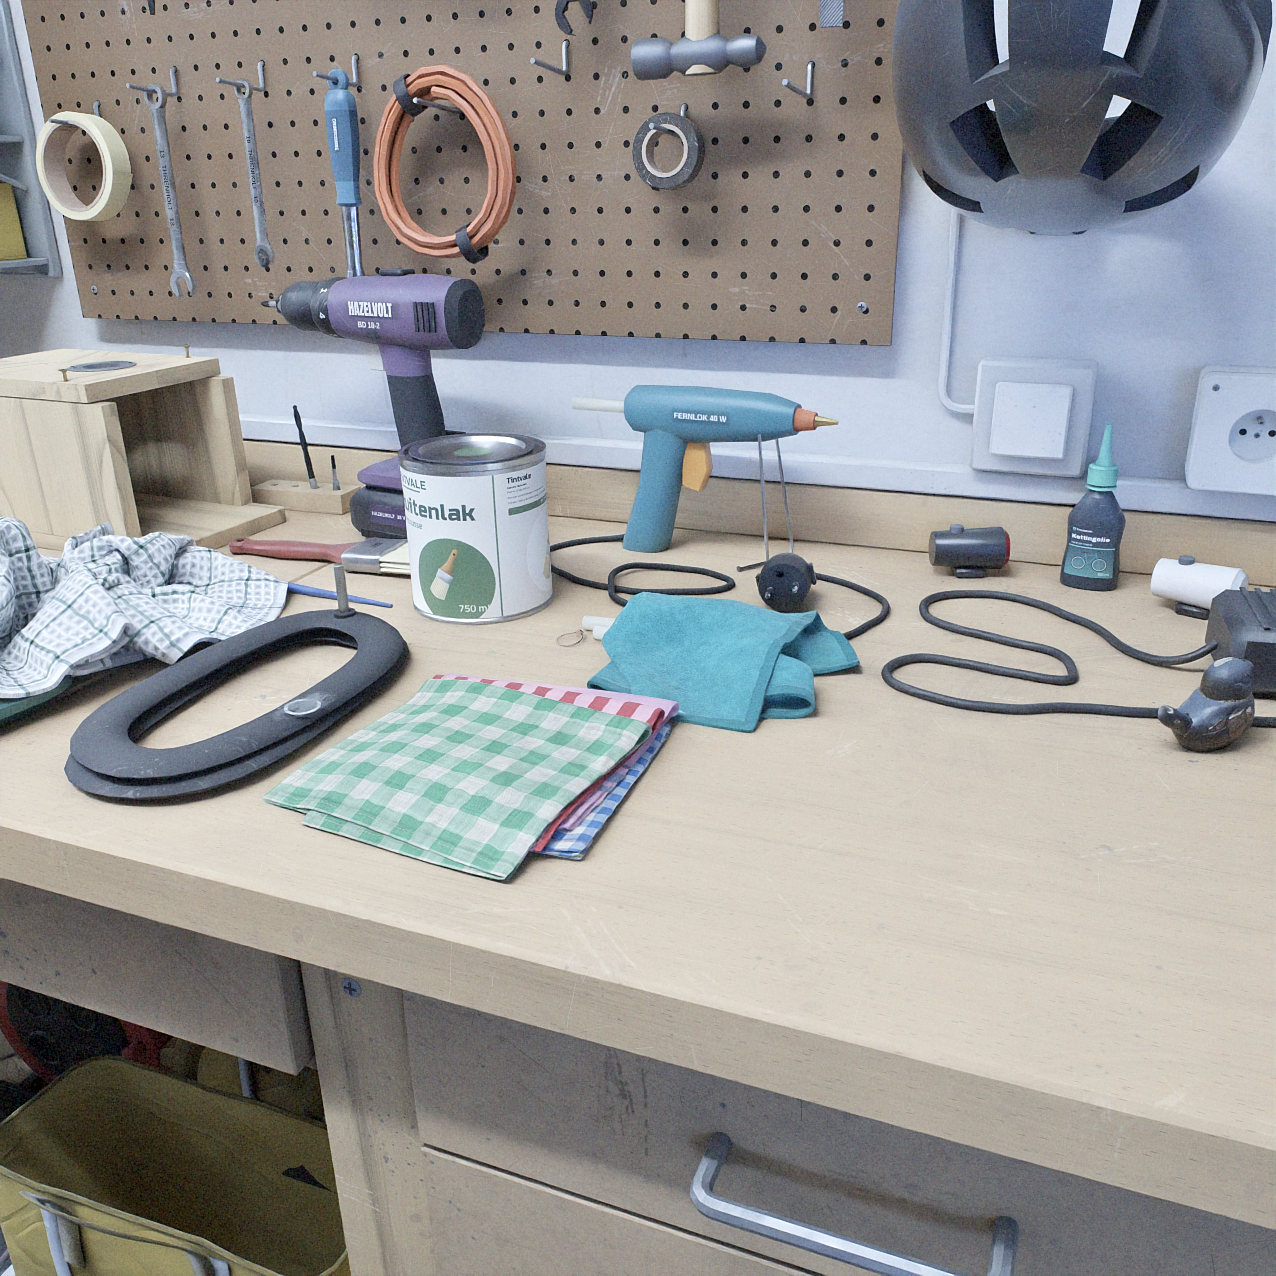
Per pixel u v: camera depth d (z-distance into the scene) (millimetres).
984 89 632
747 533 1023
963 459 950
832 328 928
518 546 827
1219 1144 390
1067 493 905
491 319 1041
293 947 539
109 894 579
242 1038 647
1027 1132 419
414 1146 639
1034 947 480
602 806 583
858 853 549
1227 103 641
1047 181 675
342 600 793
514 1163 597
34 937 690
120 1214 807
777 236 918
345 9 987
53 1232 844
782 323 942
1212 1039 428
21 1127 910
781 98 880
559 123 952
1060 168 659
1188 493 871
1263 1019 437
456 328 929
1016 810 582
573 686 733
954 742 652
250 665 775
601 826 571
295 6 1003
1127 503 891
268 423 1179
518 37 939
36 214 1211
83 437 957
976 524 943
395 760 609
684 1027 464
